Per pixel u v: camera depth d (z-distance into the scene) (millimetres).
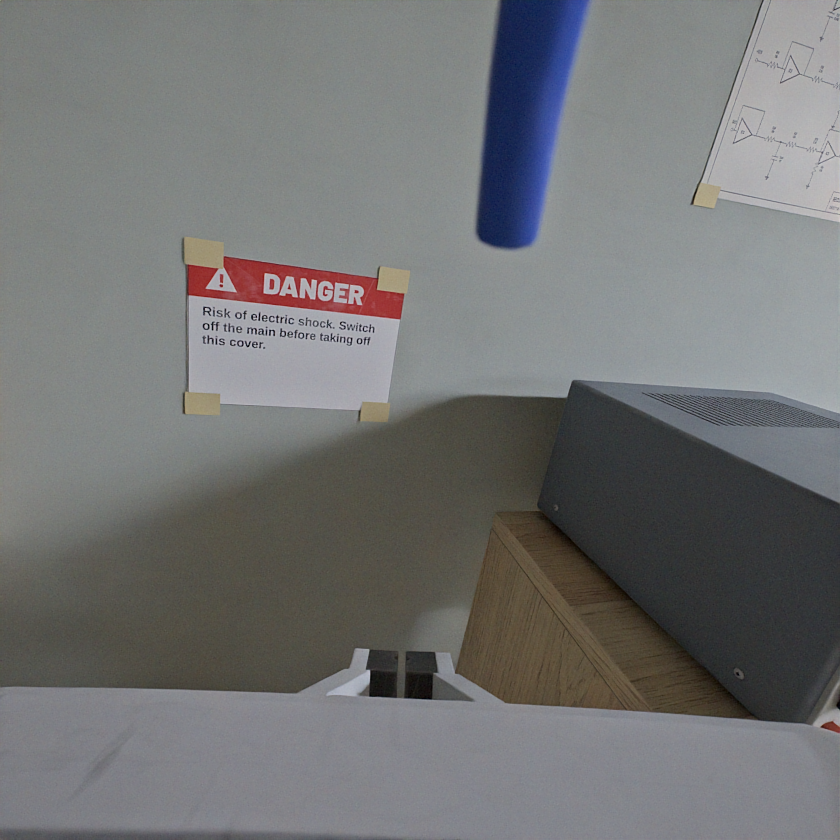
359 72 340
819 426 407
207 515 430
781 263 522
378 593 525
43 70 292
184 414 391
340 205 368
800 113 459
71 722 87
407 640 565
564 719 94
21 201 311
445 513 511
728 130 443
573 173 414
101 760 78
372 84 345
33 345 342
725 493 294
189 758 78
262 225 357
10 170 304
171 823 66
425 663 137
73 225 323
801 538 256
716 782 79
